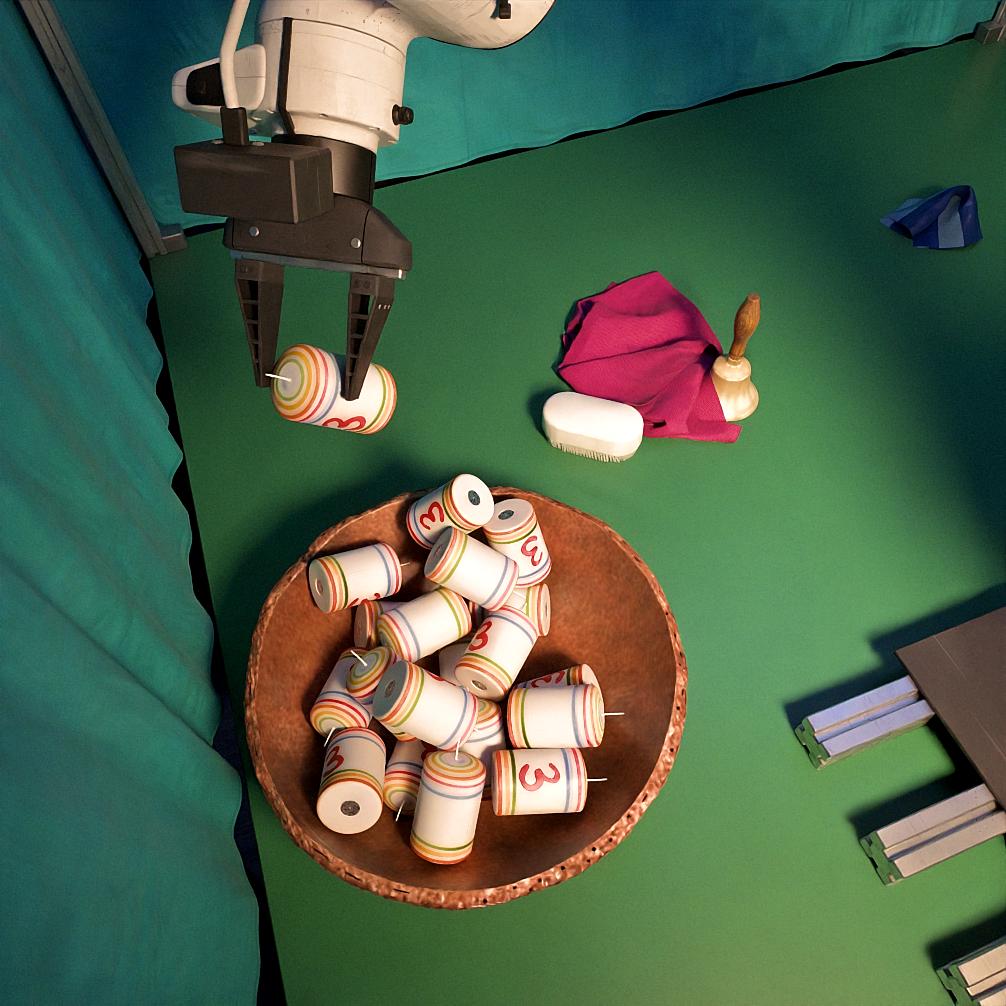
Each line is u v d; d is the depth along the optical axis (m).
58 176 0.825
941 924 0.660
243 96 0.455
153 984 0.471
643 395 0.967
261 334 0.508
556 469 0.933
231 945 0.603
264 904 1.323
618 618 0.744
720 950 0.655
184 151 0.399
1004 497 0.891
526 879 0.580
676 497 0.905
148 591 0.682
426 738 0.625
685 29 1.237
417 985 0.648
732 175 1.236
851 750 0.708
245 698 0.670
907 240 1.138
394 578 0.731
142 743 0.553
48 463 0.546
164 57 1.012
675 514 0.893
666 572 0.852
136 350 0.980
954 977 0.616
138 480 0.773
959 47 1.423
